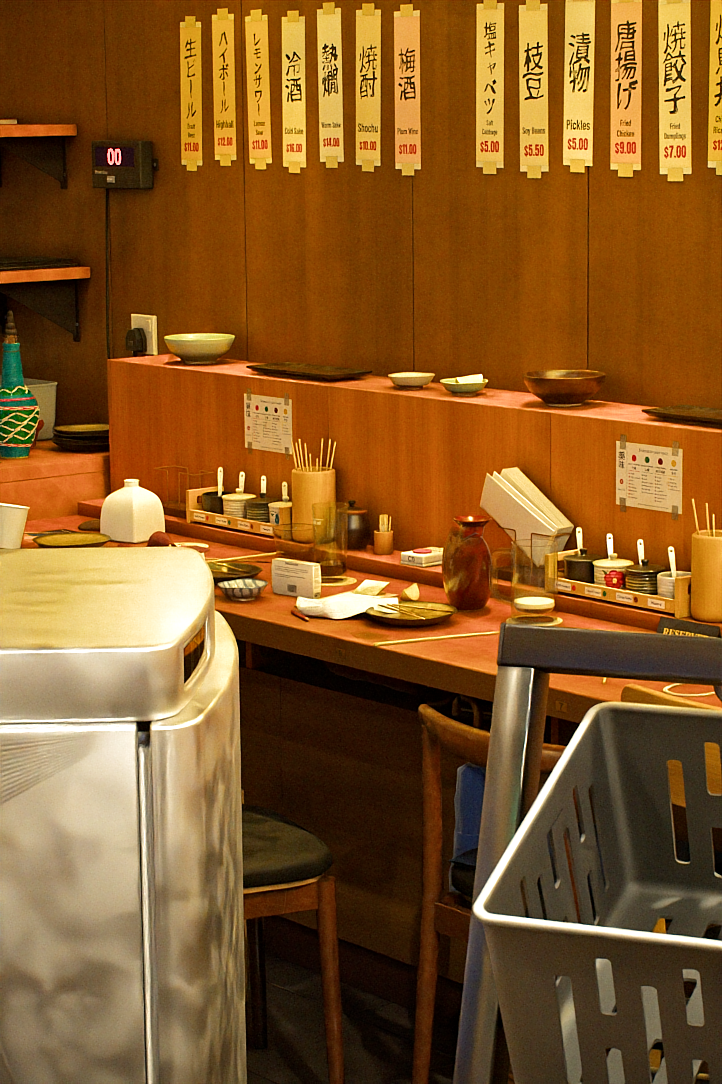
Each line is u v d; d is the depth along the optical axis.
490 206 4.946
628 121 4.644
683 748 1.939
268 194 5.462
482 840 1.933
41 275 5.915
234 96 5.512
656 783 1.962
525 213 4.875
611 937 1.692
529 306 4.895
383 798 4.700
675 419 4.445
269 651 4.987
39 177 6.120
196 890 3.179
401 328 5.184
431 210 5.076
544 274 4.854
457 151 4.999
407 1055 4.502
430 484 4.886
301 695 4.851
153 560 3.712
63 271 5.950
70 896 3.157
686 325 4.594
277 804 4.948
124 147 5.776
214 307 5.652
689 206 4.556
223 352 5.521
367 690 4.771
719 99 4.474
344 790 4.785
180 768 3.141
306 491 5.041
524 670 1.941
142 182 5.750
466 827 4.241
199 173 5.639
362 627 4.401
